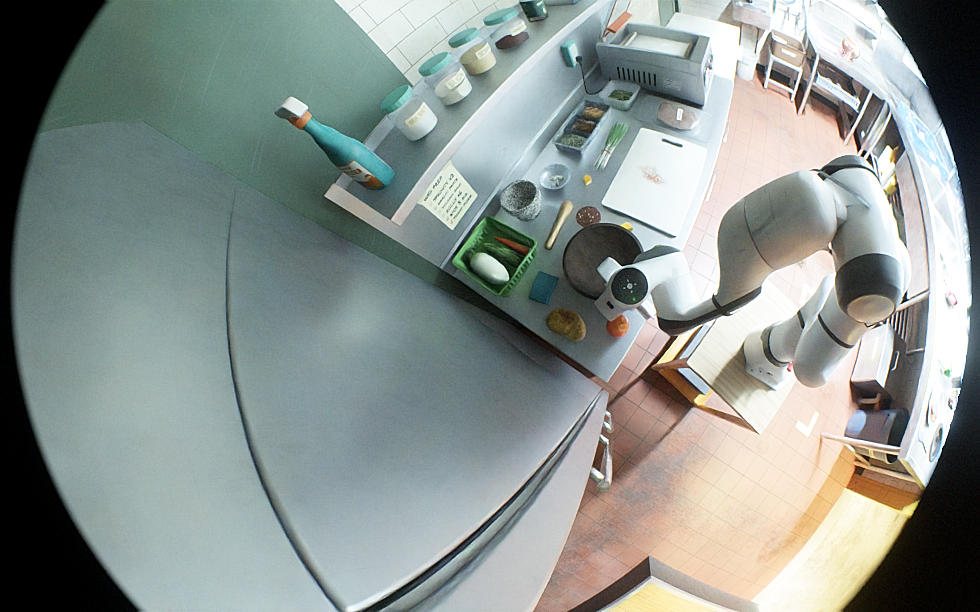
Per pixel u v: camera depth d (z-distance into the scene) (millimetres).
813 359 245
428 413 195
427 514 99
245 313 137
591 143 992
